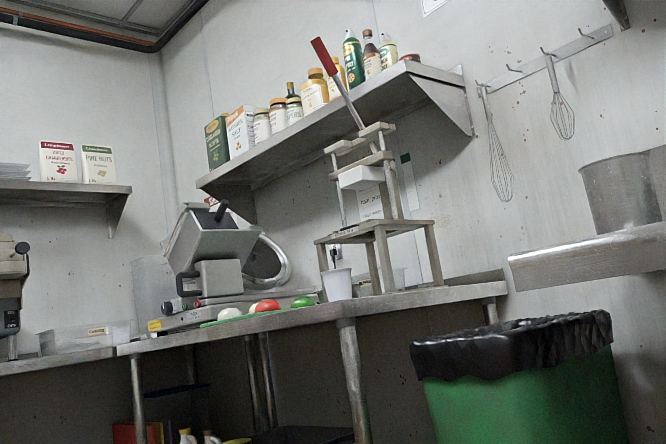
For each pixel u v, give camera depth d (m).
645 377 1.513
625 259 1.000
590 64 1.622
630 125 1.543
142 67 3.488
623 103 1.556
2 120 2.903
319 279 2.471
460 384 1.252
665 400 1.479
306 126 2.070
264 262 2.384
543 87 1.723
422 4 2.062
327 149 1.840
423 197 2.054
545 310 1.713
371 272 1.864
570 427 1.259
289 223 2.629
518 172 1.780
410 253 2.097
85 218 3.052
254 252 2.372
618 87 1.566
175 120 3.454
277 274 2.365
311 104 2.119
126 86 3.388
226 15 3.036
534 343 1.213
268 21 2.758
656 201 1.127
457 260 1.945
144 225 3.256
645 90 1.517
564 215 1.672
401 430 2.125
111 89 3.322
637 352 1.527
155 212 3.319
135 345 2.141
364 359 2.268
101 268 3.045
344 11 2.366
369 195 2.250
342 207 1.809
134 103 3.396
